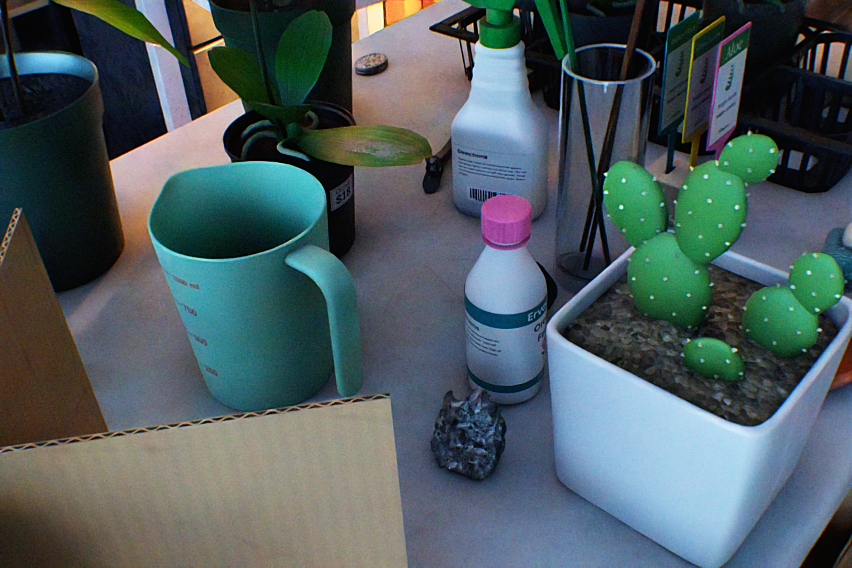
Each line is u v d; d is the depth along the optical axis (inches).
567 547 21.79
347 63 36.38
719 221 18.09
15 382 15.52
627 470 20.82
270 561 14.25
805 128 36.46
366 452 13.04
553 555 21.64
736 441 17.85
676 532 20.84
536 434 24.66
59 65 31.10
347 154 26.89
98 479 12.62
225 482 13.01
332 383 26.70
